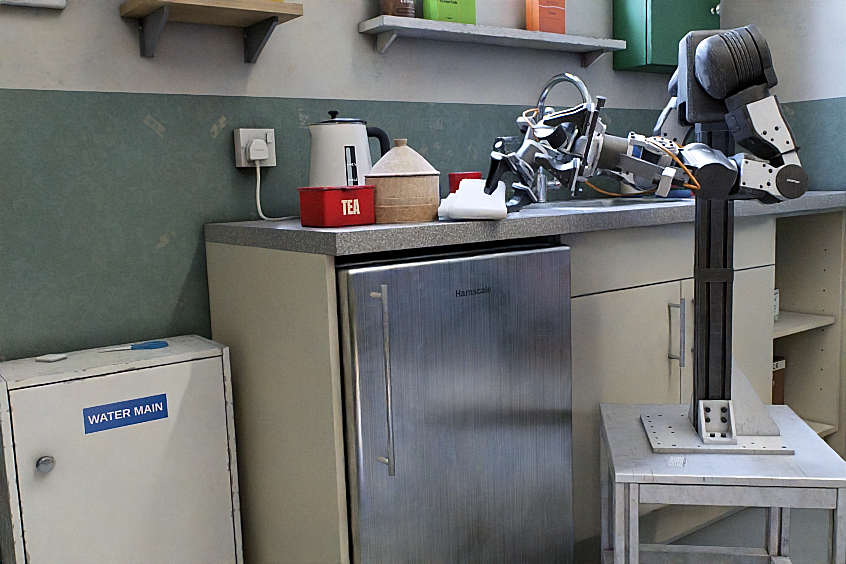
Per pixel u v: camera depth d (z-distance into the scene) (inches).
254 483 69.68
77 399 60.13
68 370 60.00
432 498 60.68
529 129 67.66
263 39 70.97
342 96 80.10
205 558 67.24
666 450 59.20
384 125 83.28
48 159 64.85
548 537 68.54
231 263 68.63
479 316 61.86
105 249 68.05
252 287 65.64
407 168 61.73
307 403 59.85
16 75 62.99
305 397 60.01
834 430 101.03
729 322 60.30
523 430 65.69
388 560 58.75
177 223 71.47
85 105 66.14
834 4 98.36
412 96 85.01
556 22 91.52
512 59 92.70
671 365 79.06
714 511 90.12
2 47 62.25
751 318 86.57
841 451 101.60
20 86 63.22
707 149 53.00
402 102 84.34
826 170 101.29
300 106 77.51
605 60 101.75
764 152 53.24
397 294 57.18
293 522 64.07
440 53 86.66
